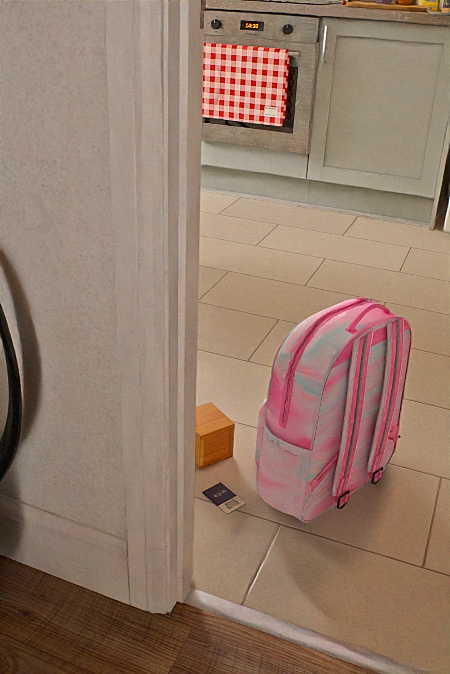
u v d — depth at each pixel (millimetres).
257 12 3155
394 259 2775
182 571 1205
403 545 1392
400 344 1366
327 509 1471
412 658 1158
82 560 1231
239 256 2738
